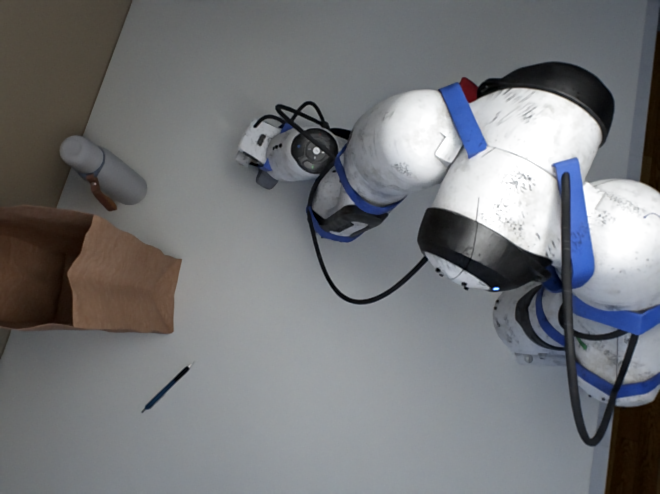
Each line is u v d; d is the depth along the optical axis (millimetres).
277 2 1073
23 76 816
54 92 900
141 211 976
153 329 833
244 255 956
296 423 890
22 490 871
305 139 666
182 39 1056
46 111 890
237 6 1072
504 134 378
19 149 845
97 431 890
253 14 1067
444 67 1037
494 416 890
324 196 741
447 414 891
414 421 889
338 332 924
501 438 882
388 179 463
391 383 903
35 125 870
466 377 905
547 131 366
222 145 1004
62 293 940
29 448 885
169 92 1030
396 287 539
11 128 816
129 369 913
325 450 880
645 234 357
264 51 1048
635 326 431
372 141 449
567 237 347
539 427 885
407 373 907
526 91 386
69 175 994
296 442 884
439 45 1048
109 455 882
